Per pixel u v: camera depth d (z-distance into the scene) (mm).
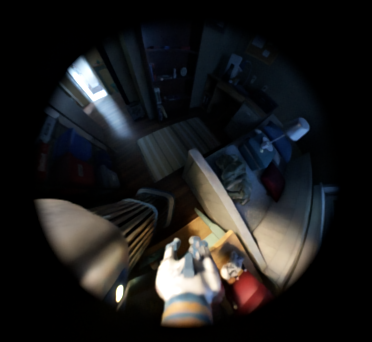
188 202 1002
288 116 653
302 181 458
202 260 90
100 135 972
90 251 53
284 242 267
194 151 357
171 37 351
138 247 216
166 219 703
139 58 428
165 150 1155
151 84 636
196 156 351
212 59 697
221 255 241
